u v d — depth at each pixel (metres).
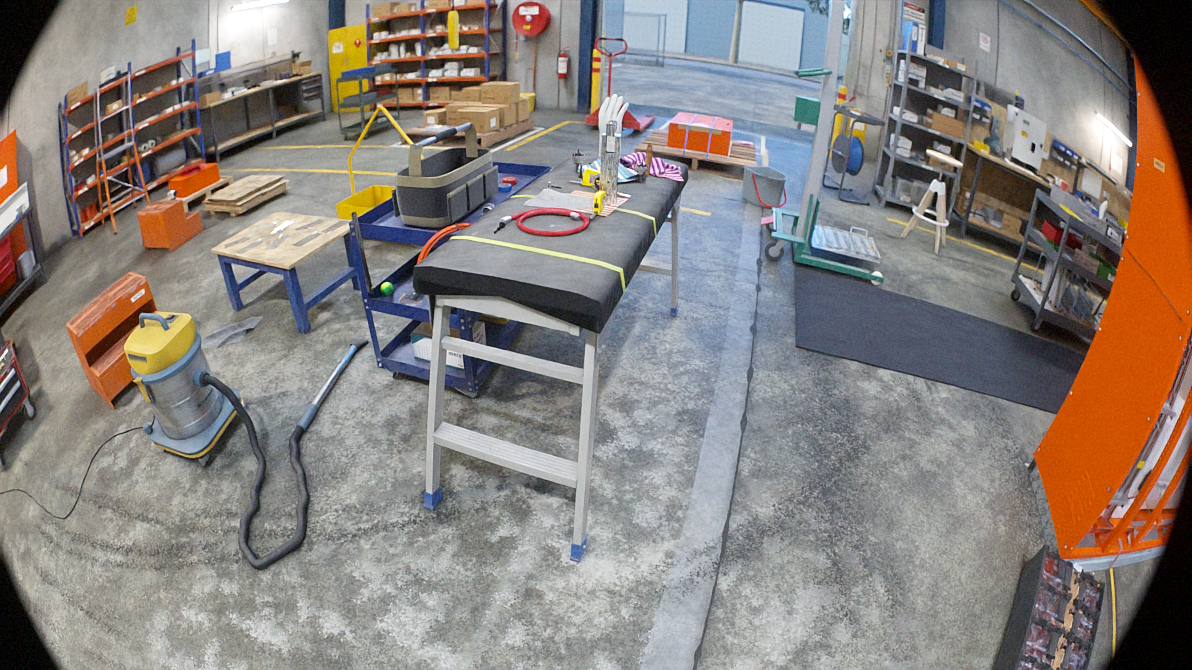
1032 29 3.759
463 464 1.623
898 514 1.430
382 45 7.480
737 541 1.394
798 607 1.189
